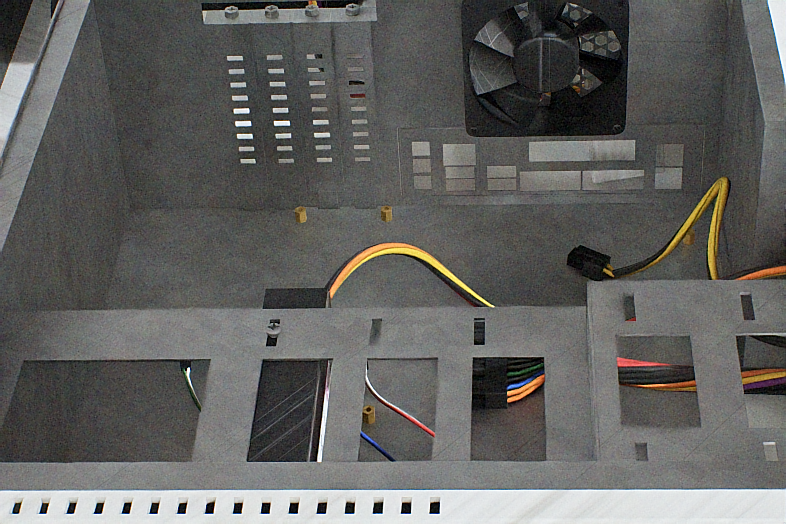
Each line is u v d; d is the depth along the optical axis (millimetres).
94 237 895
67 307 841
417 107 928
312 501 575
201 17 900
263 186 963
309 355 687
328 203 968
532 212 957
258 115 934
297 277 924
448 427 652
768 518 559
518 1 857
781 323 654
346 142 942
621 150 998
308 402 670
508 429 829
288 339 695
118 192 949
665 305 665
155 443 834
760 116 769
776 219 787
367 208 968
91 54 893
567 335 688
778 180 774
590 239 936
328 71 915
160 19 902
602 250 928
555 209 958
